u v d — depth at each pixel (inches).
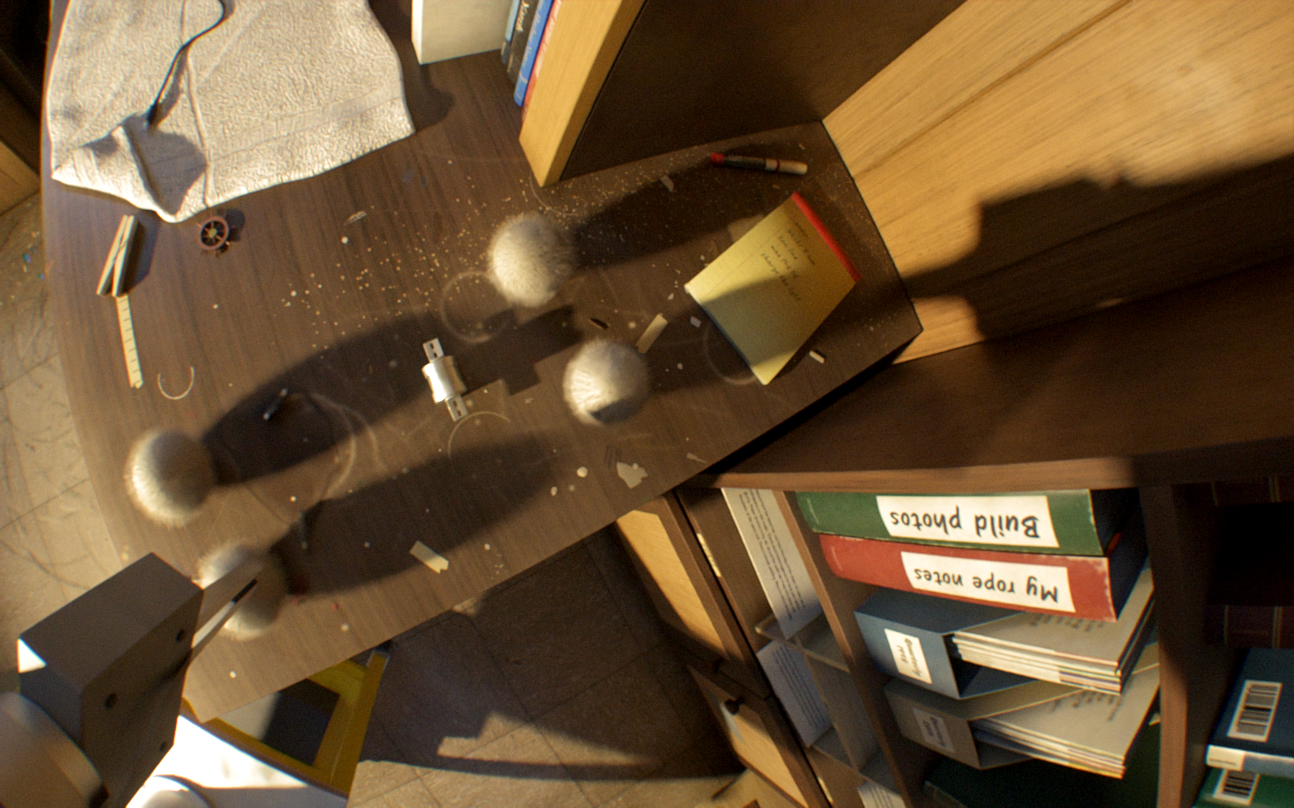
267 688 12.77
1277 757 5.96
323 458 14.99
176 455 11.45
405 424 16.21
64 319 11.66
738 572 29.03
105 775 3.96
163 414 13.00
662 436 19.46
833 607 19.85
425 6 15.32
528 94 17.95
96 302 12.31
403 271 16.96
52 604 25.76
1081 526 9.70
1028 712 14.66
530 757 40.48
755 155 23.50
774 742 31.06
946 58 18.49
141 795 12.23
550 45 14.13
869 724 25.31
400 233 17.10
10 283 27.67
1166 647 7.69
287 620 13.56
